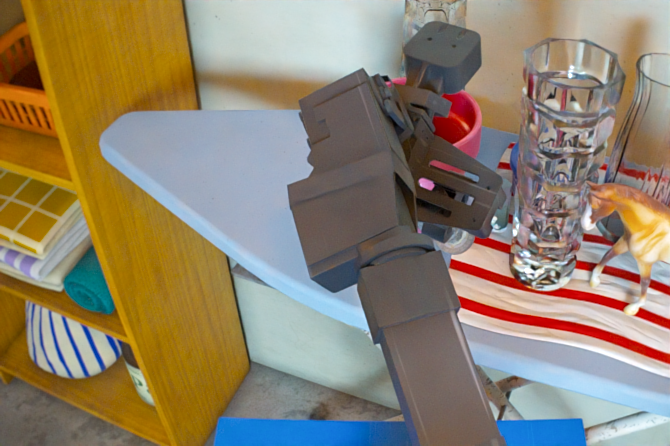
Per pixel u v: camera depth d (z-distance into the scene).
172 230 1.262
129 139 0.941
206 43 1.176
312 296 0.767
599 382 0.696
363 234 0.405
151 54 1.072
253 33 1.132
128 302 1.178
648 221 0.671
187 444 1.496
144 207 1.161
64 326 1.469
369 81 0.445
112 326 1.248
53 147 1.057
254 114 0.984
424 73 0.527
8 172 1.357
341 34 1.081
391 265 0.399
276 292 1.539
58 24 0.859
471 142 0.751
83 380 1.574
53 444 1.544
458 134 0.826
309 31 1.096
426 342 0.387
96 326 1.251
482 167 0.534
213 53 1.185
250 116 0.981
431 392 0.375
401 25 1.038
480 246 0.817
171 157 0.915
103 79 0.979
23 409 1.603
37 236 1.236
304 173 0.898
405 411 0.379
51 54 0.862
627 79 0.973
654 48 0.930
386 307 0.389
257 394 1.683
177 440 1.449
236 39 1.151
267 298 1.564
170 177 0.887
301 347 1.639
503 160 0.926
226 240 0.816
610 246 0.824
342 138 0.429
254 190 0.874
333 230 0.412
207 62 1.201
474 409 0.374
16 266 1.246
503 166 0.917
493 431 0.370
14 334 1.639
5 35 1.115
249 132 0.955
